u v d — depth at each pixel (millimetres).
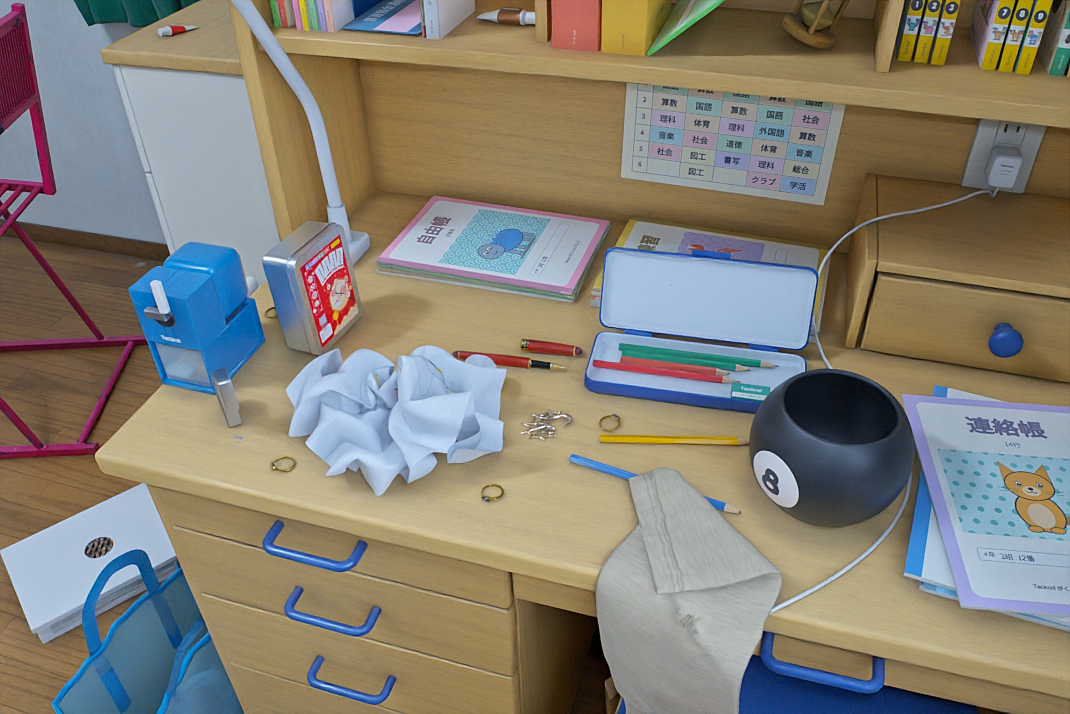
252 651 1030
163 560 1583
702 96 1031
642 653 715
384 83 1145
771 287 903
